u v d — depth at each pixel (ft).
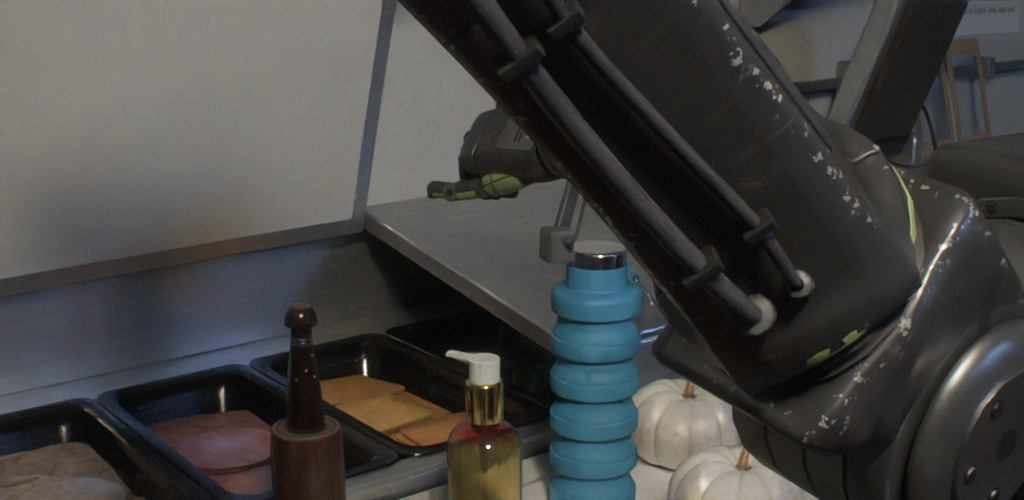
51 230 4.065
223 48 4.151
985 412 1.359
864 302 1.215
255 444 4.147
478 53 1.015
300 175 4.590
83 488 3.790
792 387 1.296
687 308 1.206
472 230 4.843
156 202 4.268
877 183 1.256
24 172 3.908
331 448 3.094
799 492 3.319
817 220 1.163
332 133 4.589
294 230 4.697
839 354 1.260
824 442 1.271
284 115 4.425
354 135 4.654
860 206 1.167
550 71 1.035
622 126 1.077
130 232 4.259
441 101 5.376
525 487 3.724
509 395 4.284
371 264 5.094
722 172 1.119
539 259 4.656
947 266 1.295
